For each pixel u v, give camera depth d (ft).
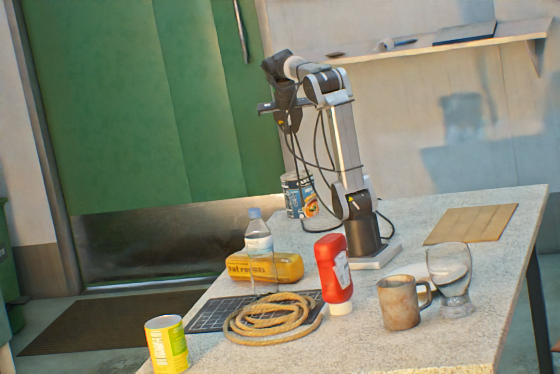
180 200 19.797
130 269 20.276
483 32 17.125
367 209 11.325
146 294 19.845
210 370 9.779
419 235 11.865
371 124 18.610
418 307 9.895
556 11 17.630
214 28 18.987
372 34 18.276
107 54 19.463
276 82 12.052
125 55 19.403
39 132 19.795
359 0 18.196
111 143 19.814
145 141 19.681
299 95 18.740
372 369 9.289
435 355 9.327
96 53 19.498
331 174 18.934
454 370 9.111
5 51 19.597
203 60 19.149
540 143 18.134
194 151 19.544
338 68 11.285
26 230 20.284
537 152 18.176
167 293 19.694
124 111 19.634
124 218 20.078
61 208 20.142
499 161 18.329
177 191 19.770
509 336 16.072
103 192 20.051
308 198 12.917
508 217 11.853
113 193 20.018
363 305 10.482
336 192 11.273
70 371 17.488
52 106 19.878
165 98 19.433
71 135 19.929
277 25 18.551
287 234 12.571
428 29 18.082
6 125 19.905
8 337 17.447
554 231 18.396
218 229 19.772
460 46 17.031
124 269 20.299
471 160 18.415
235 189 19.550
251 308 10.650
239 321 10.410
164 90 19.404
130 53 19.377
